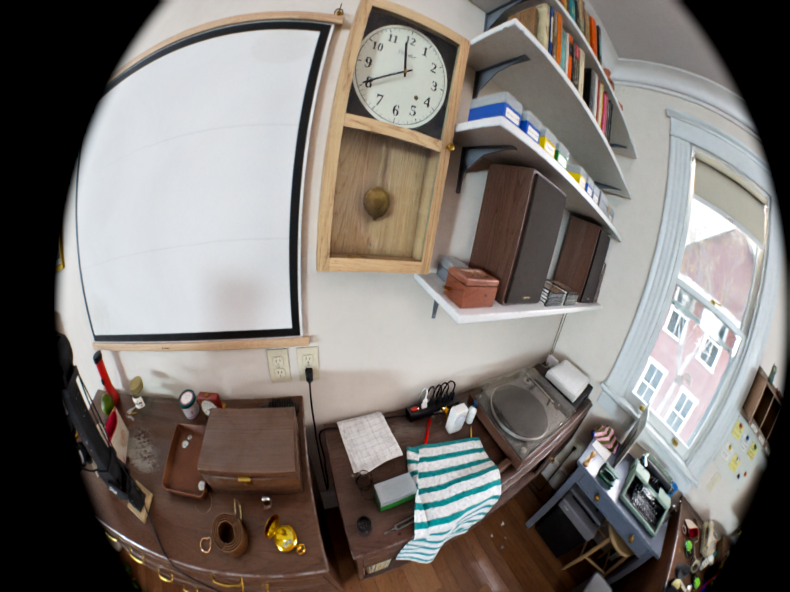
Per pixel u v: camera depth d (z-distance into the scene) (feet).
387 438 2.483
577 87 1.328
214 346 1.469
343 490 1.837
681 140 1.391
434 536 1.750
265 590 1.030
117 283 0.611
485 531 3.487
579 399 3.317
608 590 1.342
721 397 1.064
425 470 2.218
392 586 2.408
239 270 1.425
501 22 1.374
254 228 1.378
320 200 1.370
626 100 2.241
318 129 1.358
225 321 1.488
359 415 2.756
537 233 1.845
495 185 1.982
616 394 3.234
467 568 2.822
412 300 2.431
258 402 1.841
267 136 1.151
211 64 0.590
